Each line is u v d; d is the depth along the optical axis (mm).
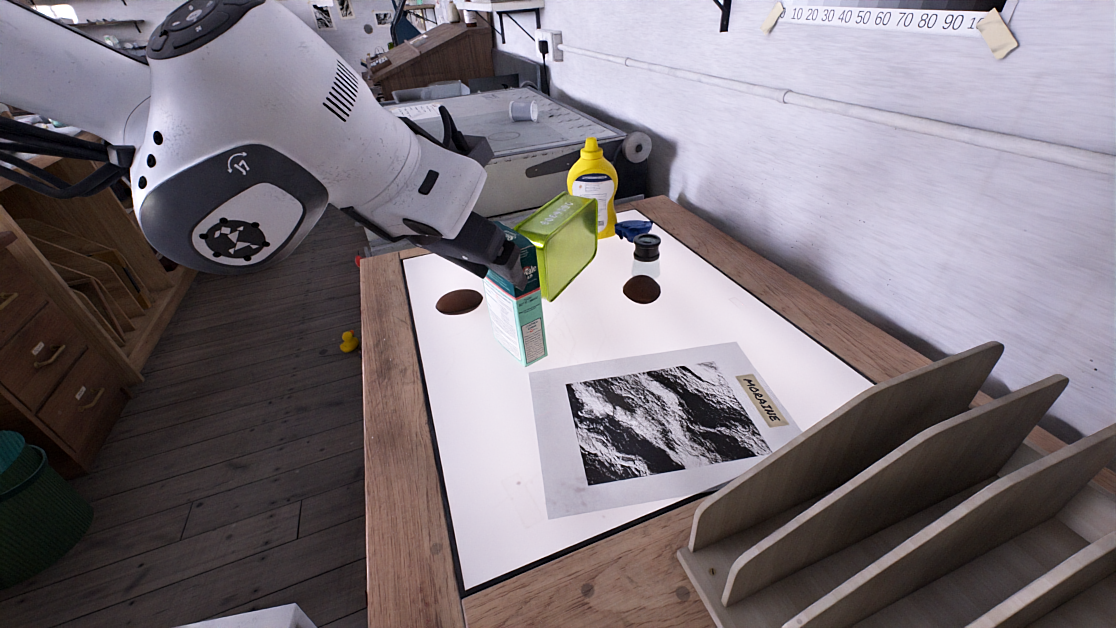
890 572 298
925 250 608
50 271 1702
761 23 762
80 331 1839
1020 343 536
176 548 1394
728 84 842
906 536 397
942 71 540
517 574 402
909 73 573
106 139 341
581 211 756
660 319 690
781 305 700
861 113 623
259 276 2764
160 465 1652
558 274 740
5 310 1485
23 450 1322
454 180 354
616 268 821
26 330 1538
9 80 289
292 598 1256
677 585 387
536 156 995
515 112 1182
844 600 294
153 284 2431
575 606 378
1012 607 255
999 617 255
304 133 294
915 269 626
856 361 592
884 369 578
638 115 1202
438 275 839
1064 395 511
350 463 1607
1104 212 446
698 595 380
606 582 392
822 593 365
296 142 296
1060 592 287
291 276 2741
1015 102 486
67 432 1586
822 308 688
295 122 287
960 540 322
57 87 303
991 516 316
